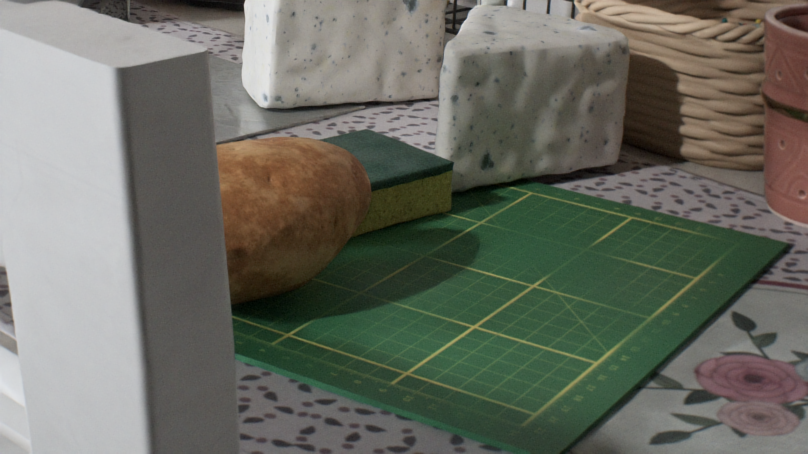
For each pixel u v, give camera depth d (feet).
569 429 1.761
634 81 2.725
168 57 1.103
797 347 2.002
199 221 1.161
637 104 2.729
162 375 1.175
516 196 2.481
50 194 1.178
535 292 2.126
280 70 2.811
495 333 1.998
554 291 2.131
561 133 2.539
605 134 2.589
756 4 3.194
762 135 2.640
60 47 1.116
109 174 1.113
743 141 2.641
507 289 2.132
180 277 1.162
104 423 1.222
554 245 2.290
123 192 1.111
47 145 1.160
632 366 1.919
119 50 1.114
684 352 1.980
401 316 2.037
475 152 2.467
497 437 1.739
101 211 1.135
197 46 1.133
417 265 2.201
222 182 1.968
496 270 2.194
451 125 2.434
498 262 2.222
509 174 2.510
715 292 2.144
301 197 2.002
